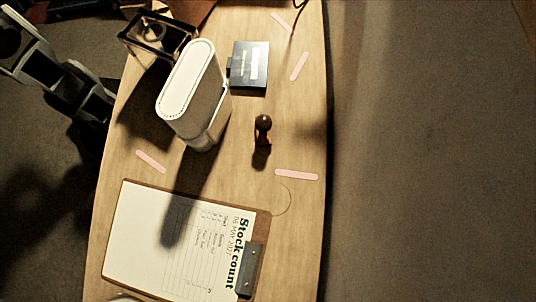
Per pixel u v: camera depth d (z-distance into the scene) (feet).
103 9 6.190
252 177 1.668
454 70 0.482
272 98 1.810
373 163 0.970
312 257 1.475
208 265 1.523
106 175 1.792
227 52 1.965
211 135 1.580
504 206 0.311
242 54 1.874
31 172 5.043
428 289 0.481
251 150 1.721
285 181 1.635
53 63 2.632
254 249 1.495
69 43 6.002
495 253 0.309
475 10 0.389
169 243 1.590
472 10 0.399
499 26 0.328
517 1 0.226
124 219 1.669
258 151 1.713
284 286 1.443
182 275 1.520
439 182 0.524
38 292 4.220
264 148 1.714
